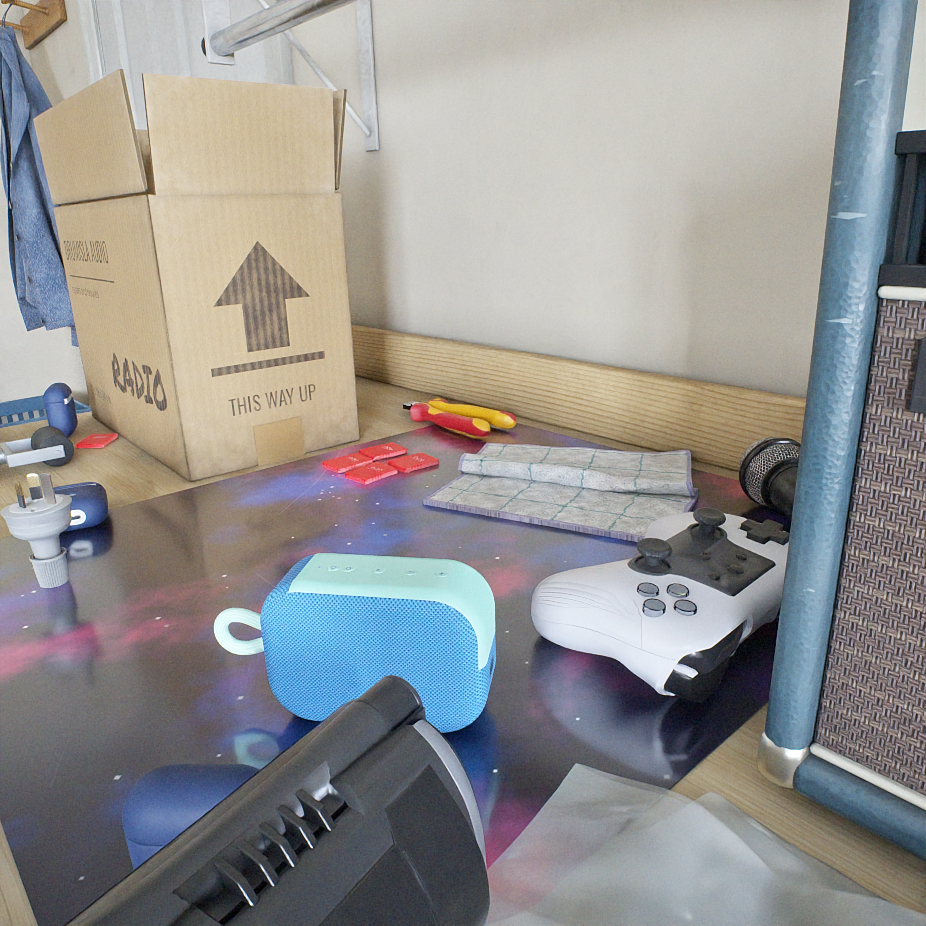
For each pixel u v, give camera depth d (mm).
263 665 373
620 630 330
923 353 208
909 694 236
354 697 316
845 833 262
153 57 1422
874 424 225
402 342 947
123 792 291
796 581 246
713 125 610
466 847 130
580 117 708
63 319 1882
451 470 650
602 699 340
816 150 554
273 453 687
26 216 1804
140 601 440
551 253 775
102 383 792
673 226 660
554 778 293
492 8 757
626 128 673
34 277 1836
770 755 269
